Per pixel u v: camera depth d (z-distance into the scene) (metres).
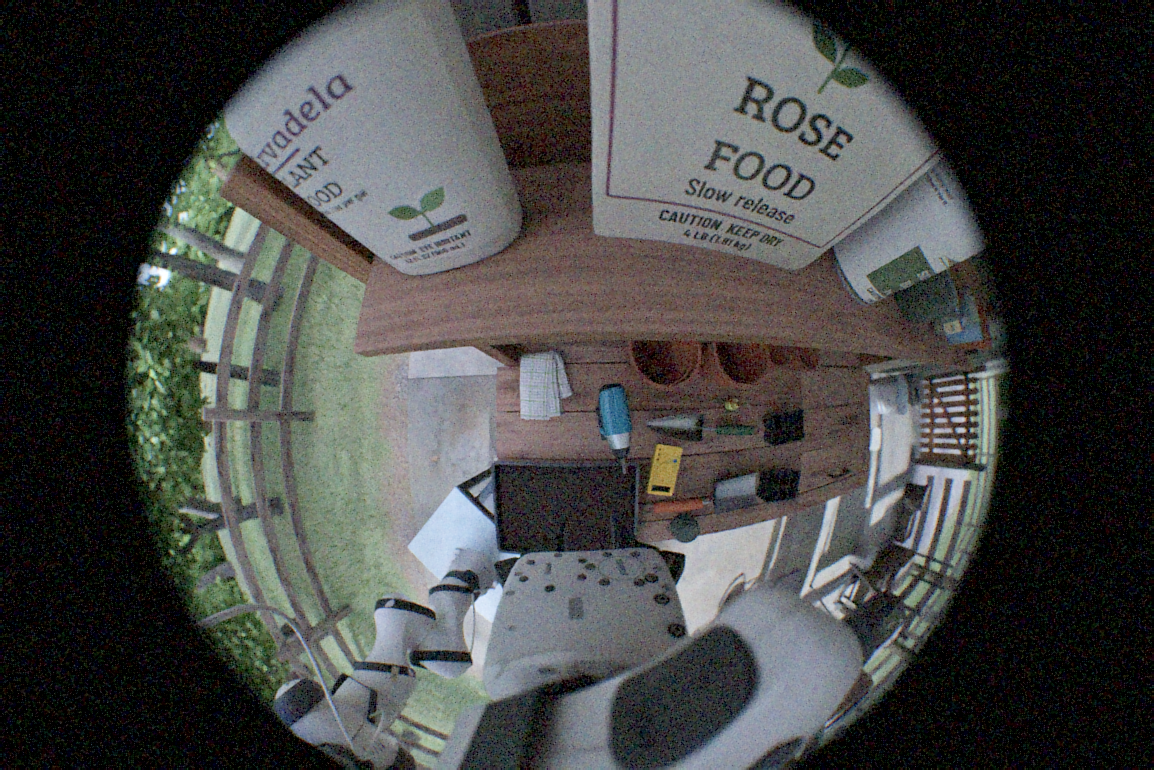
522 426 0.612
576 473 0.549
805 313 0.121
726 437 0.567
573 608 0.084
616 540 0.176
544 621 0.077
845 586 1.048
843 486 0.501
